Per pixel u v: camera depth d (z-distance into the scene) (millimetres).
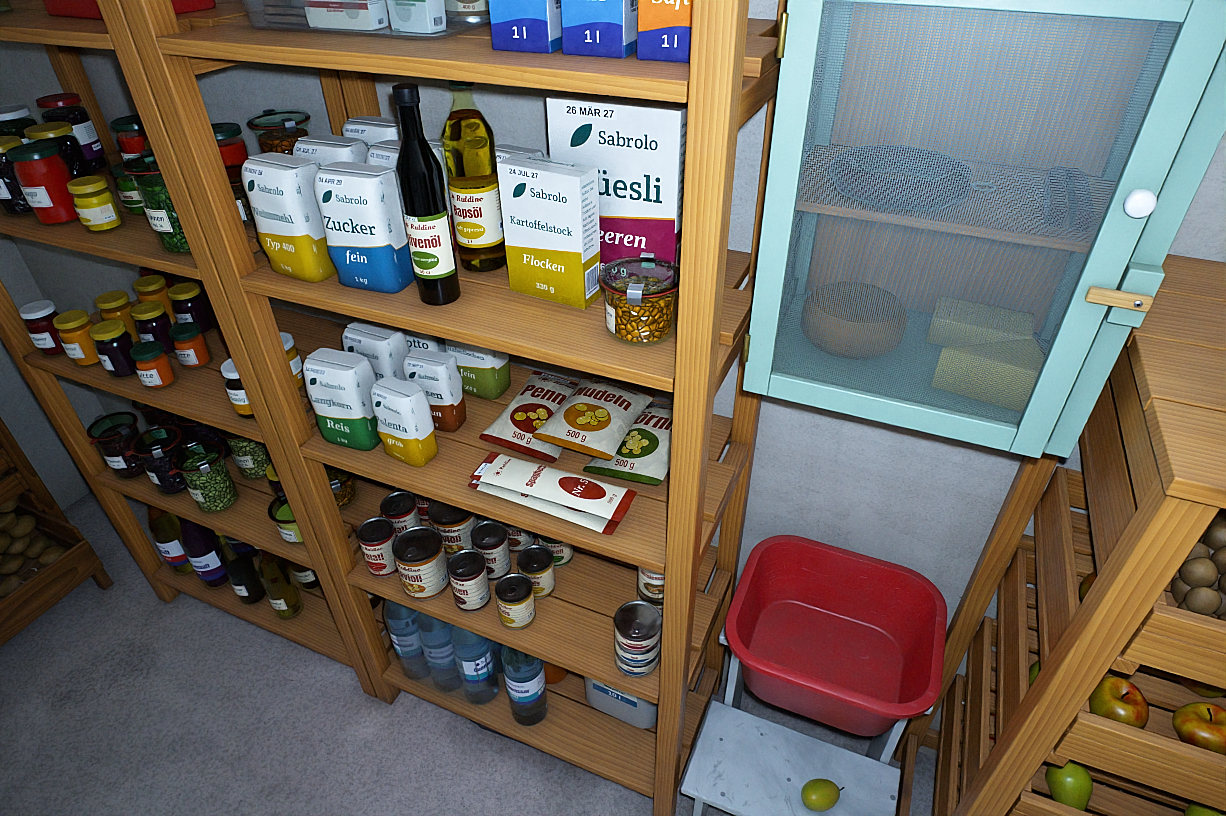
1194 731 789
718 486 1218
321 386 1226
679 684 1240
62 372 1523
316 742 1744
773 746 1476
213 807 1619
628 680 1324
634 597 1477
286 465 1358
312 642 1823
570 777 1675
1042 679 802
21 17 1066
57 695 1842
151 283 1607
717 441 1314
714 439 1319
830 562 1386
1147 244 688
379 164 1066
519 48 782
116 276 1955
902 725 1359
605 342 944
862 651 1365
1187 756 752
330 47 823
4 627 1858
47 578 1936
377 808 1619
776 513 1471
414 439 1221
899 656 1355
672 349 930
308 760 1708
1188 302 819
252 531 1630
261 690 1857
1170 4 569
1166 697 874
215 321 1681
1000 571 1272
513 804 1626
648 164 942
